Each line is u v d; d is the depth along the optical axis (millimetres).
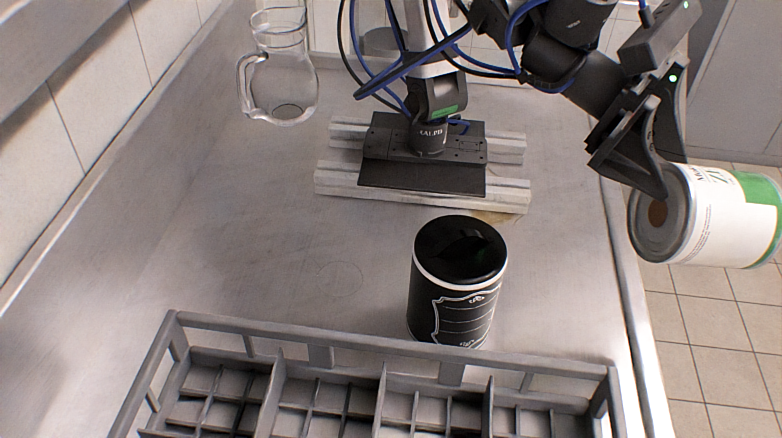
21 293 572
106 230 716
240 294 798
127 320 761
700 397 1669
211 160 999
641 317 777
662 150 637
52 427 646
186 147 918
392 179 906
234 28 1061
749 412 1638
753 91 2219
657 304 1908
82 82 690
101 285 718
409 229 897
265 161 1002
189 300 788
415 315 721
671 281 1980
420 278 669
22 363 584
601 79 579
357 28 2650
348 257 852
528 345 754
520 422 678
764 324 1861
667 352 1776
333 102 1136
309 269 834
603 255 871
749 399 1668
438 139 915
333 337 637
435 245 667
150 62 845
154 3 835
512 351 747
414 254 673
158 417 637
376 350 640
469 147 954
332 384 706
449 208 933
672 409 1640
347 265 841
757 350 1789
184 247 856
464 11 663
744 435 1588
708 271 2018
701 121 2341
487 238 682
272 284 812
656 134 632
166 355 726
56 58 221
